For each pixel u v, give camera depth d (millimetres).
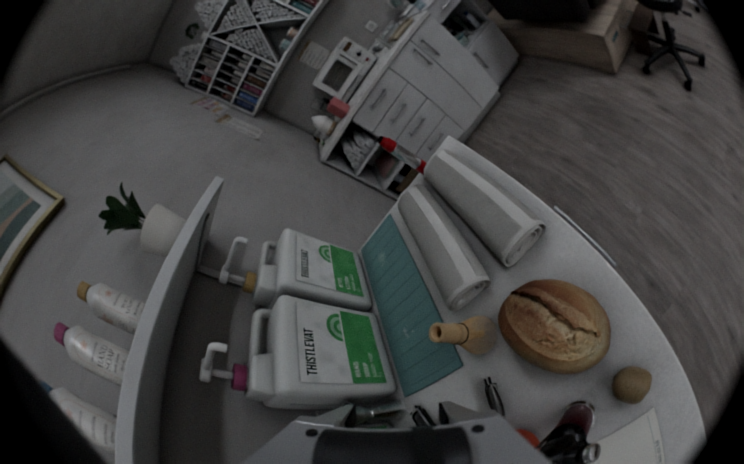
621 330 152
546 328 178
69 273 205
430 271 401
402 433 68
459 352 326
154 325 187
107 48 554
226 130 1084
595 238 792
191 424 229
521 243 279
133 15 584
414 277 467
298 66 1578
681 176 416
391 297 501
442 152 472
